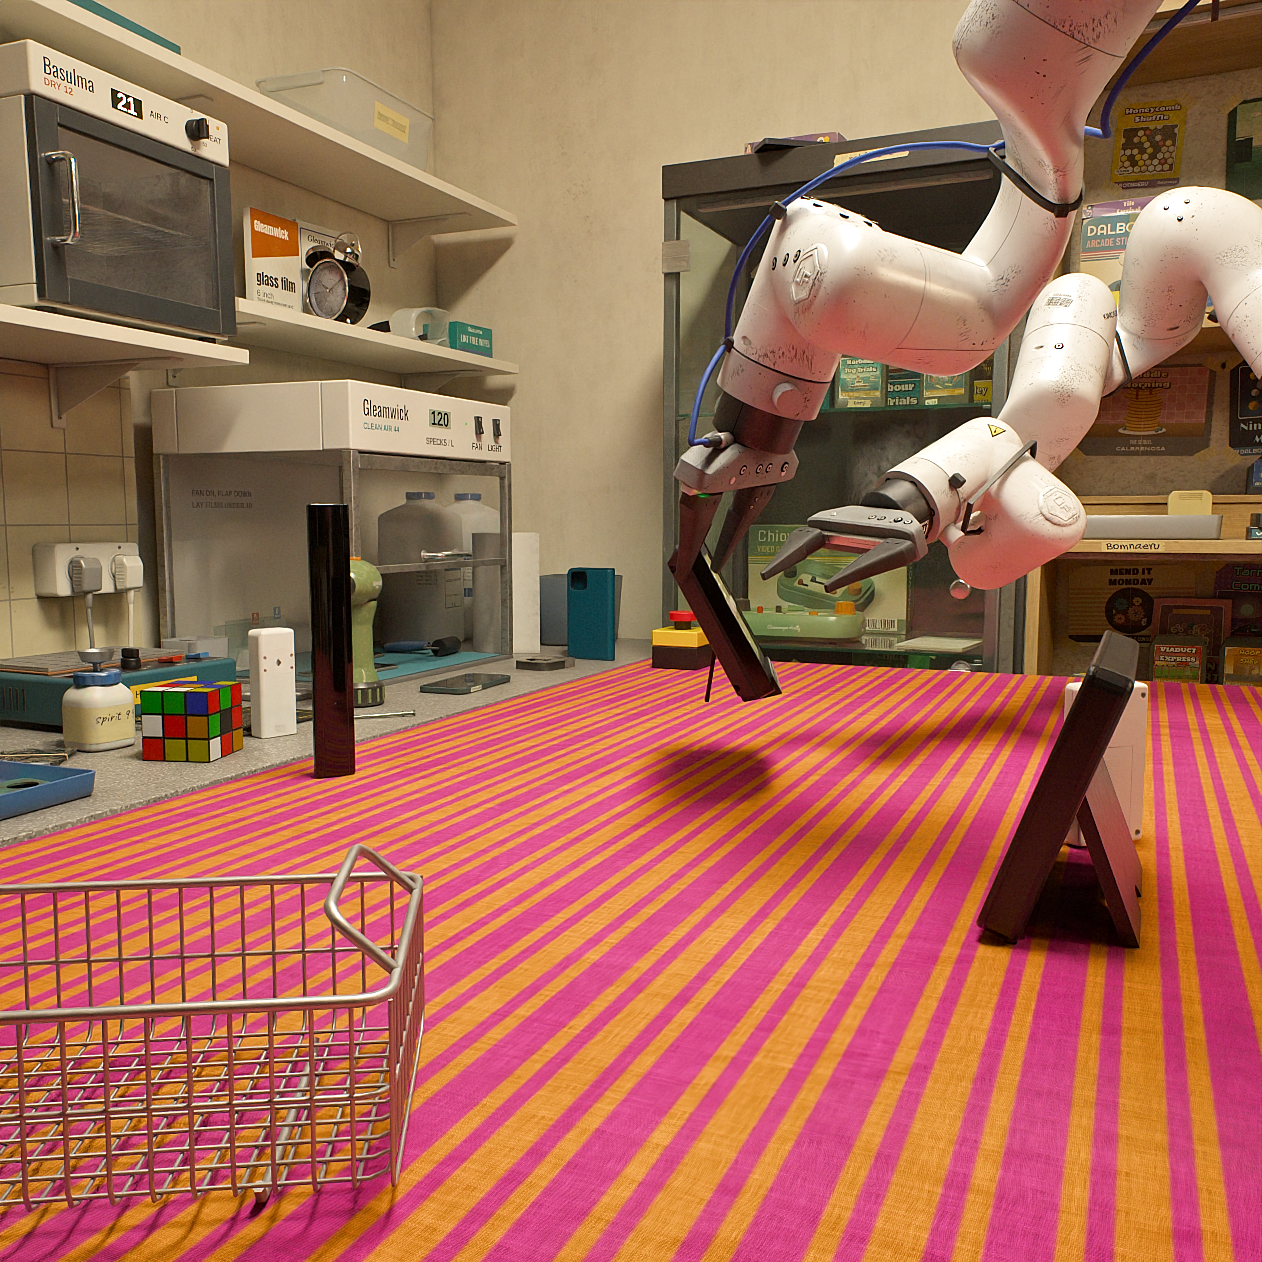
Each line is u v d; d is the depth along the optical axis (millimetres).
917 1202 376
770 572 1044
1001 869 590
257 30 1992
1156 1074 462
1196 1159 403
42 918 639
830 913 643
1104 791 675
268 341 1957
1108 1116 430
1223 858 751
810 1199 377
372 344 1984
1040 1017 513
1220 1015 517
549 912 644
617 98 2294
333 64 2171
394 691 1656
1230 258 1141
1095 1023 507
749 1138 413
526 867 726
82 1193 367
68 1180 354
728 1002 526
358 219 2253
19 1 1361
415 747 1100
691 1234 359
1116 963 575
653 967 566
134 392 1784
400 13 2350
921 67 2061
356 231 2249
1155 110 1892
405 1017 404
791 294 725
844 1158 401
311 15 2113
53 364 1632
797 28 2141
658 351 2308
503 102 2395
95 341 1418
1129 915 598
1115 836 653
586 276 2356
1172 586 1944
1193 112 1872
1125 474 1958
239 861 740
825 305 695
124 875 713
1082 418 1142
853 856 750
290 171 2003
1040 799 580
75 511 1687
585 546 2414
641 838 791
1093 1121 426
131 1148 409
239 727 1244
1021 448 1076
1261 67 1831
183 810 868
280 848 769
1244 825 831
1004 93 618
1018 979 554
